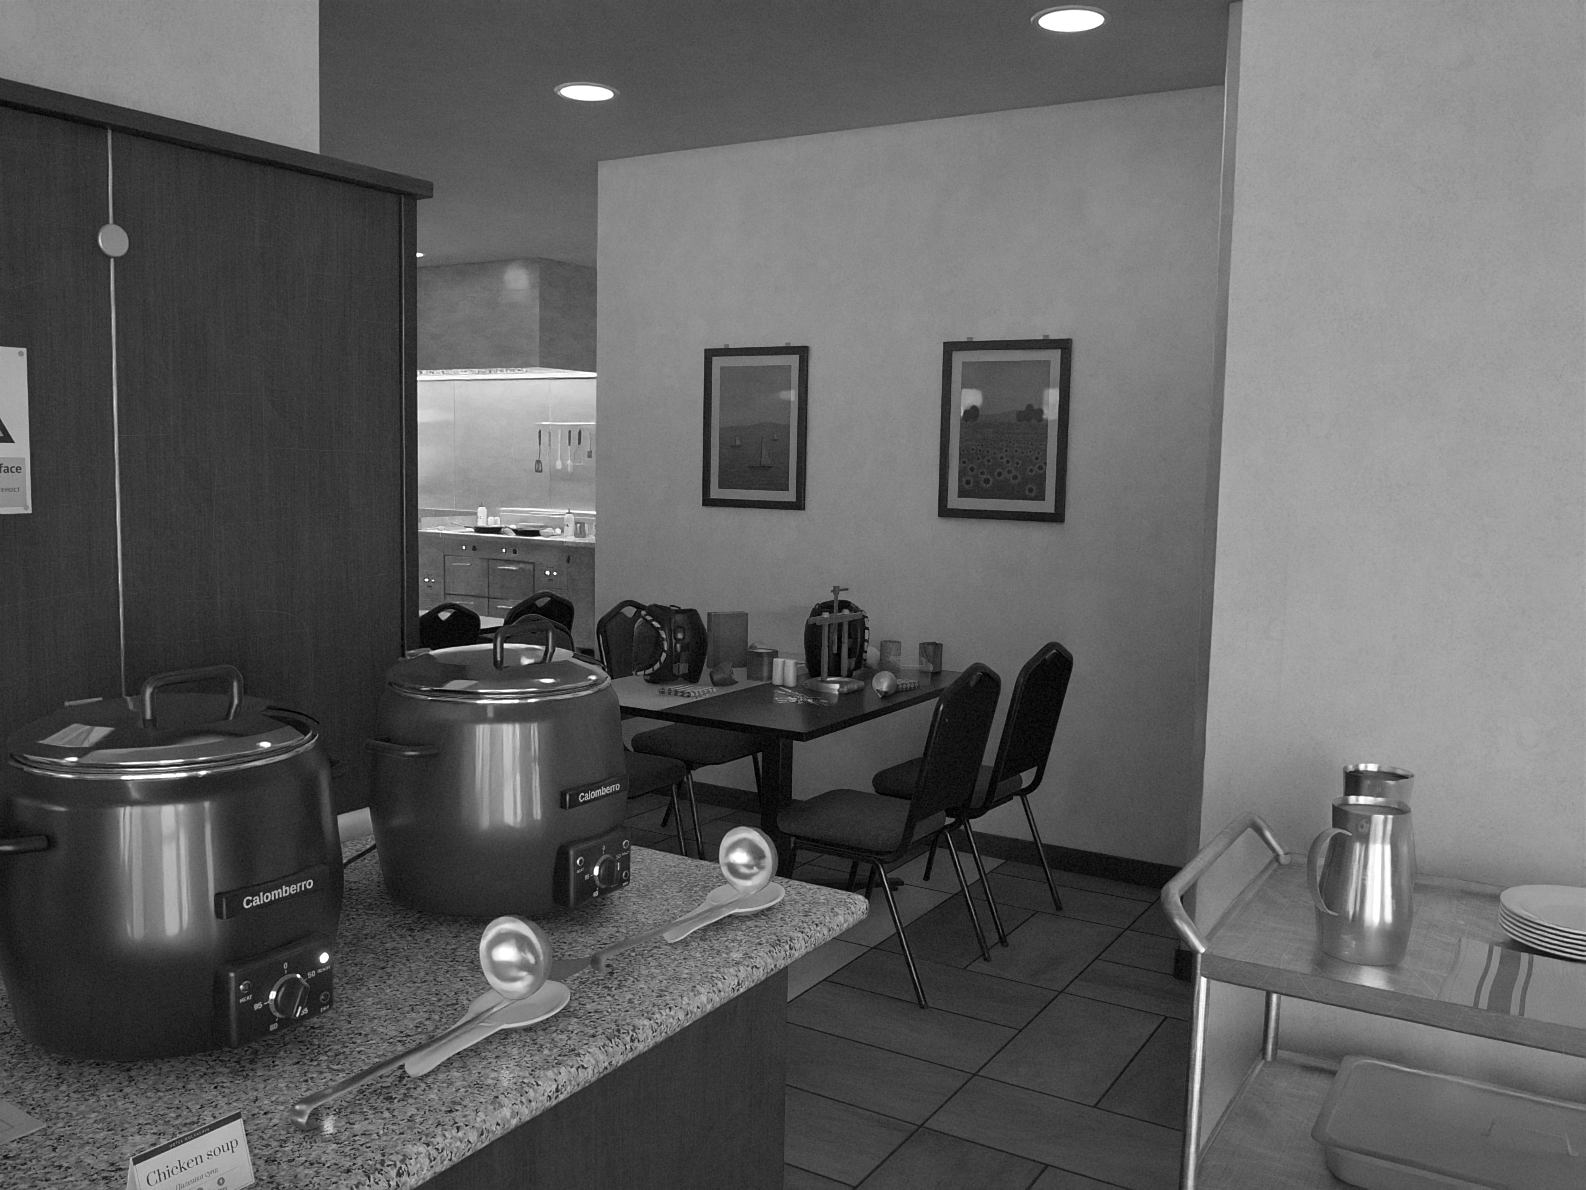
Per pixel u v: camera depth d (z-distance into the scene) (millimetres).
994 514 4902
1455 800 2087
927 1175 2772
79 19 1667
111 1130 1152
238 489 1848
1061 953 4055
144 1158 1009
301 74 1960
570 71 4397
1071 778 4848
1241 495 2225
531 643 4518
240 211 1817
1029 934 4214
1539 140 1953
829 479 5282
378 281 2032
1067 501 4773
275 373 1886
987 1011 3615
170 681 1306
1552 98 1940
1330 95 2101
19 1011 1267
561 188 6373
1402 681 2115
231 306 1816
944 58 4168
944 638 5073
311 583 1967
